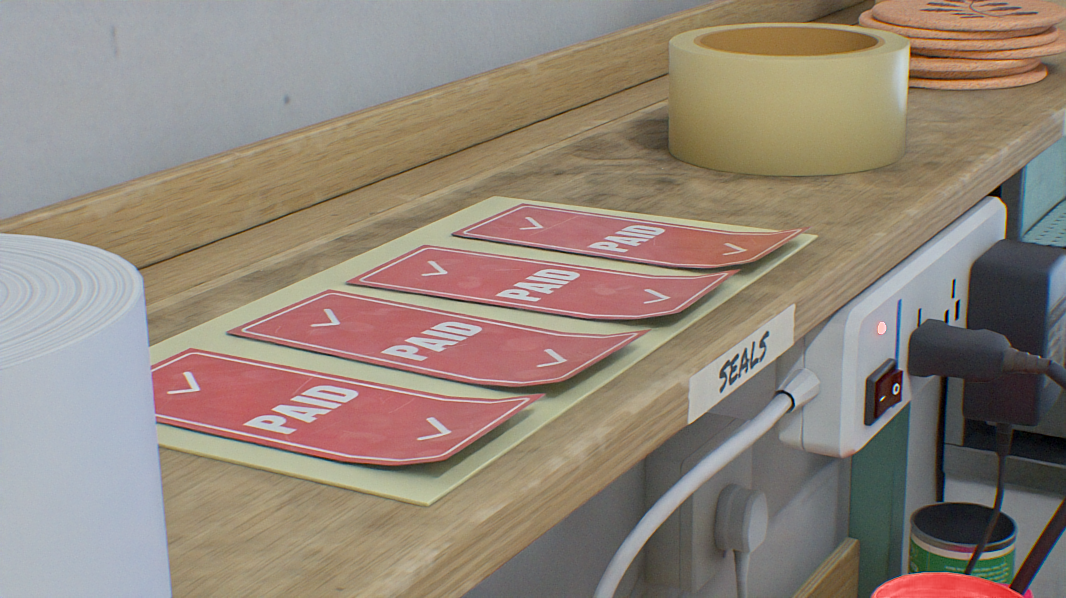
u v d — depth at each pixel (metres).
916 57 0.886
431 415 0.452
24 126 0.572
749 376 0.525
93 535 0.282
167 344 0.515
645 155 0.749
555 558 0.954
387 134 0.710
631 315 0.525
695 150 0.726
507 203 0.669
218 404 0.463
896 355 0.636
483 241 0.617
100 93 0.600
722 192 0.684
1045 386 0.715
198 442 0.441
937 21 0.873
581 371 0.467
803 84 0.695
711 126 0.716
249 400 0.466
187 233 0.611
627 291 0.554
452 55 0.792
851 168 0.710
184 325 0.535
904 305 0.637
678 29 0.935
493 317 0.534
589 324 0.526
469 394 0.470
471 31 0.803
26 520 0.270
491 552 0.401
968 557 1.244
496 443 0.437
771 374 1.203
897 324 0.631
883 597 0.655
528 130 0.803
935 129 0.790
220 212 0.625
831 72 0.695
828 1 1.125
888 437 1.306
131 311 0.289
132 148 0.618
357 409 0.458
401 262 0.590
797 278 0.572
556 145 0.771
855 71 0.698
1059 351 0.728
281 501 0.408
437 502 0.406
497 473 0.421
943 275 0.676
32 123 0.575
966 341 0.640
